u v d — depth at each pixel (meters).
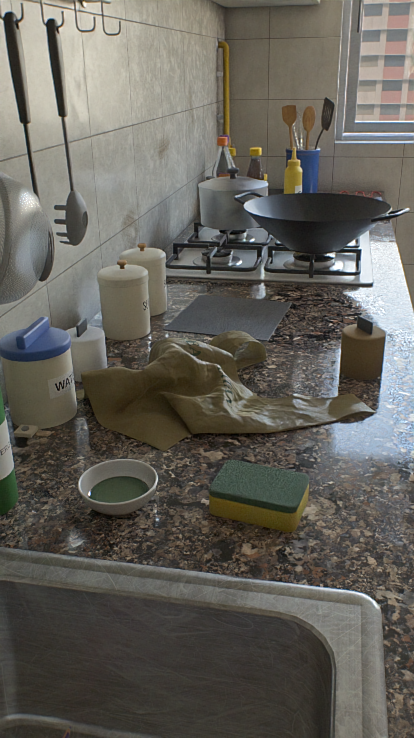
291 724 0.593
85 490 0.705
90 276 1.227
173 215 1.799
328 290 1.376
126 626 0.600
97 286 1.266
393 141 2.428
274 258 1.589
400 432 0.840
